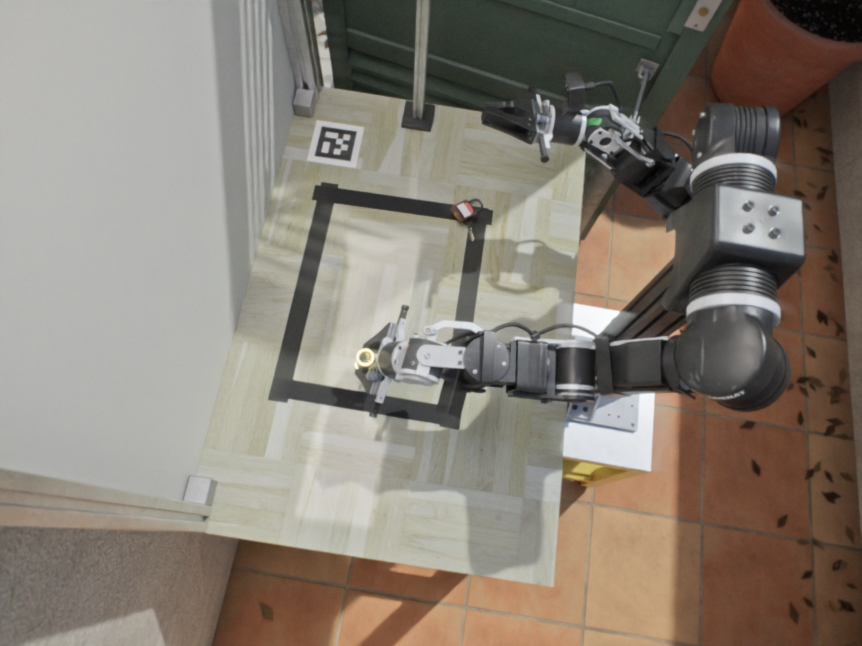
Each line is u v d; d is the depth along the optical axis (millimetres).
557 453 1054
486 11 1381
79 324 606
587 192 1506
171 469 901
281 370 1075
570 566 1748
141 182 683
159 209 736
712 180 792
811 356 2008
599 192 1478
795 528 1820
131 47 620
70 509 583
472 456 1044
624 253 2096
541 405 1081
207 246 905
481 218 1199
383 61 1649
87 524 601
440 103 1709
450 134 1261
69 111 538
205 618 1526
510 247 1182
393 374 912
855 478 1881
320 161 1221
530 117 968
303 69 1197
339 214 1184
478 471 1036
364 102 1275
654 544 1781
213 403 1040
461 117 1277
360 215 1186
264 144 1094
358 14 1518
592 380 873
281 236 1162
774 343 698
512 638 1676
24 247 508
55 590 811
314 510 1000
